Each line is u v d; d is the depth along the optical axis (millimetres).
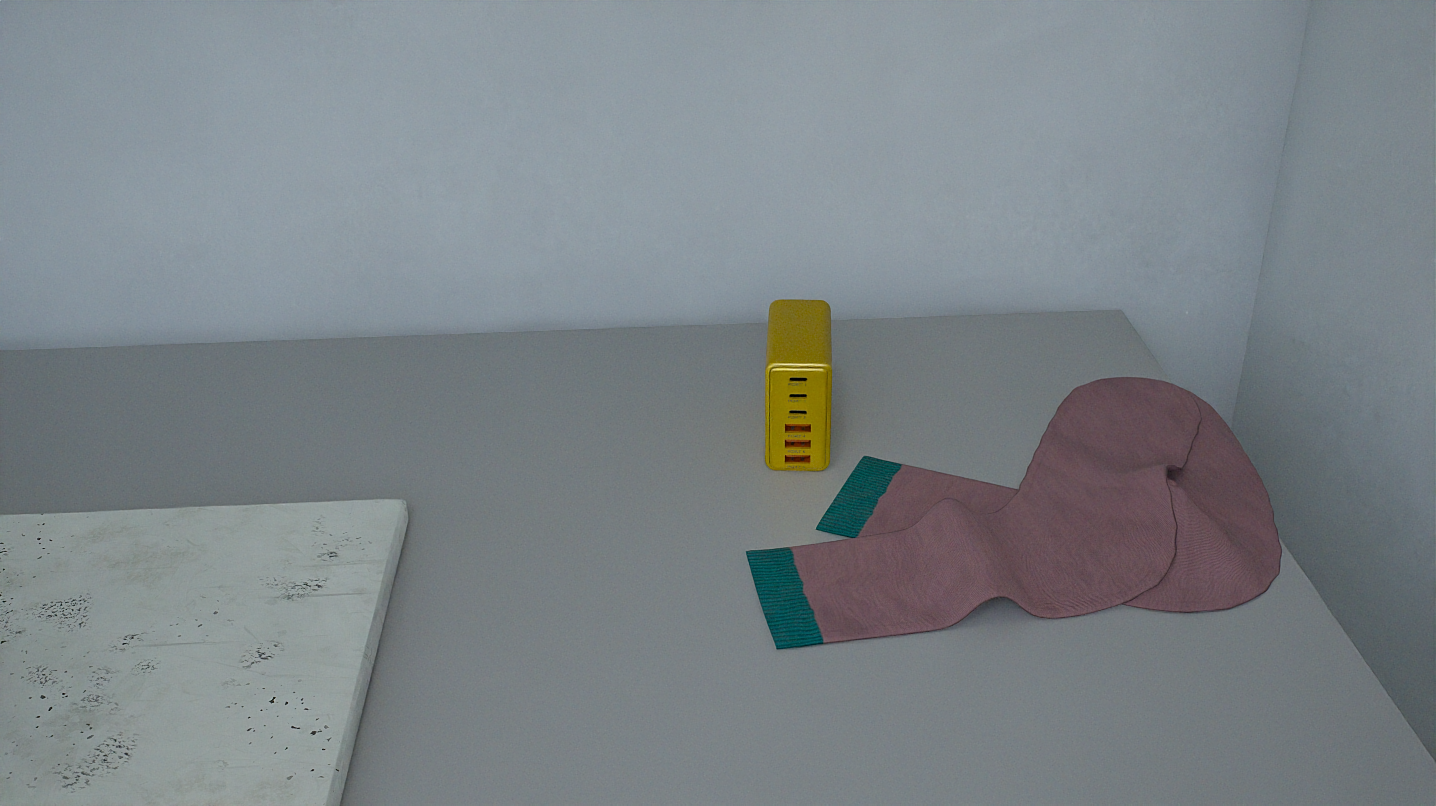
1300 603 600
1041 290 890
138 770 502
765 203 854
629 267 871
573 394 765
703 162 840
